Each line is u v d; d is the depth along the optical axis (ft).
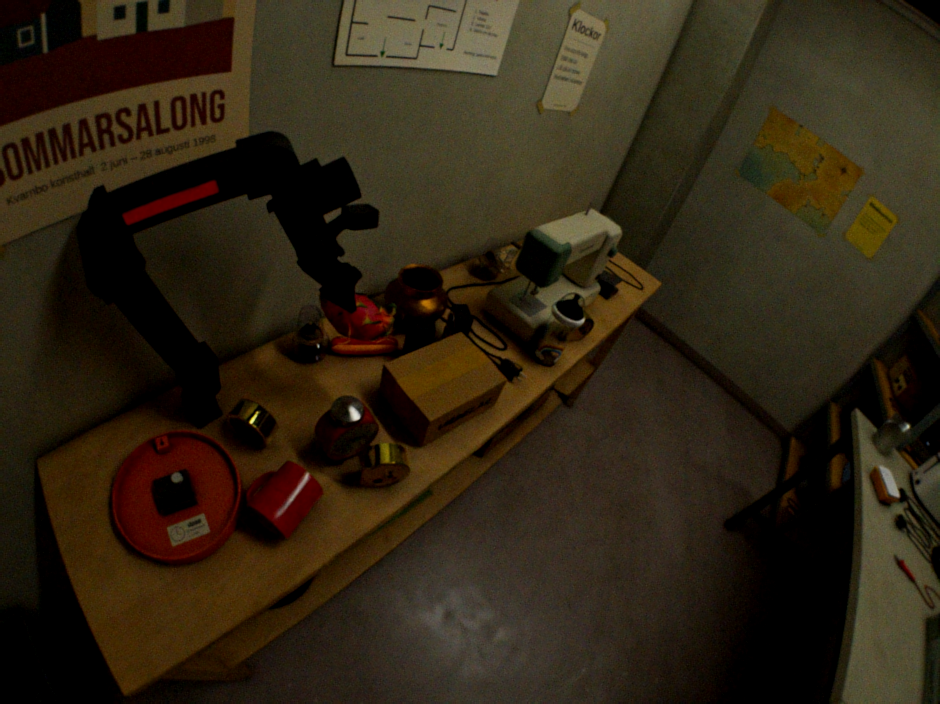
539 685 3.601
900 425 3.211
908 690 1.274
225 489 1.901
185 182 1.234
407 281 3.279
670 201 5.312
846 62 3.961
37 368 1.424
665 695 3.625
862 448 3.225
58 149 1.022
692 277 7.860
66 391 1.641
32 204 1.046
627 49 3.541
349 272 1.753
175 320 1.704
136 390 2.070
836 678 1.507
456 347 2.749
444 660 3.636
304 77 1.712
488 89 2.695
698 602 4.621
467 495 5.139
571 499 5.450
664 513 5.603
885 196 4.457
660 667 3.897
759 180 6.093
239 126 1.639
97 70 0.961
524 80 2.883
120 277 1.273
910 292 4.631
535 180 4.079
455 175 3.128
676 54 4.246
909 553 2.280
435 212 3.266
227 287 2.218
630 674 3.805
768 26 3.714
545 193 4.429
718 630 4.333
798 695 3.125
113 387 1.912
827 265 5.738
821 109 4.697
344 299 1.935
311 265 1.783
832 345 6.132
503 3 2.161
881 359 5.412
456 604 4.117
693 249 7.607
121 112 1.157
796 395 7.009
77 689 1.821
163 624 1.363
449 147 2.855
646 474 6.060
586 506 5.421
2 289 1.093
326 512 2.045
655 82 4.529
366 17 1.677
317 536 1.939
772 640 4.249
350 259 2.899
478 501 5.115
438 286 2.968
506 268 4.155
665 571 4.907
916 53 2.923
